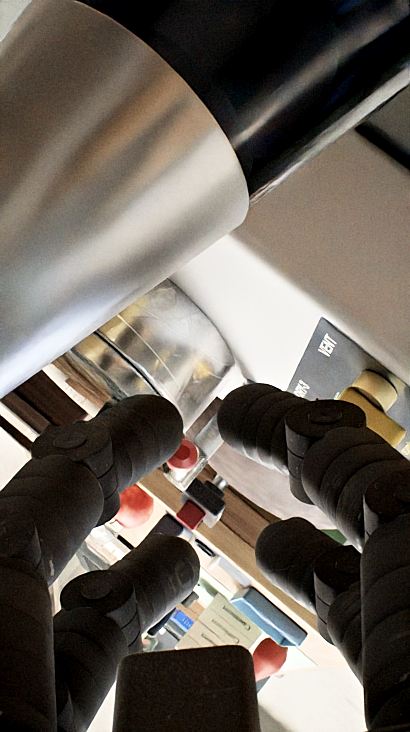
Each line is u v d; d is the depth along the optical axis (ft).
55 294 0.490
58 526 0.611
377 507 0.570
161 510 5.079
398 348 1.479
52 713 0.482
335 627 0.697
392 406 1.593
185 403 1.886
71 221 0.482
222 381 1.959
